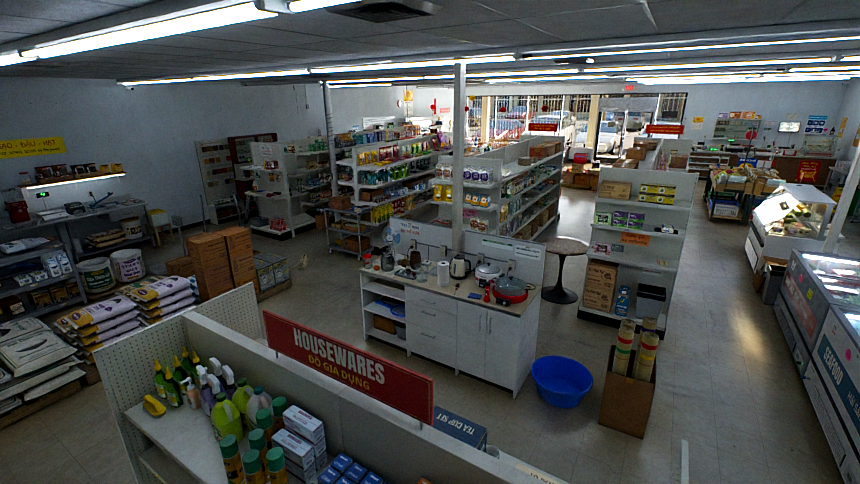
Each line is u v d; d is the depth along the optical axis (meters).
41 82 6.210
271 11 1.303
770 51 3.969
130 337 2.029
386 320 4.423
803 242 5.435
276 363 1.805
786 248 5.552
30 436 3.294
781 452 3.039
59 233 6.648
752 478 2.838
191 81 8.086
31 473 2.965
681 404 3.522
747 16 2.095
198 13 1.466
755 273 5.637
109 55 3.400
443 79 8.813
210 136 8.603
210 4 1.420
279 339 1.776
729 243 7.237
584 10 1.872
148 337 2.104
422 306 3.883
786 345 4.314
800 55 4.033
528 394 3.668
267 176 7.797
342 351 1.546
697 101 13.524
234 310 2.520
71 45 2.103
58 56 3.418
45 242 5.184
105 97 6.928
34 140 6.248
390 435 1.499
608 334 4.562
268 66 4.839
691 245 7.171
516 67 5.567
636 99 14.249
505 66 5.461
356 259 6.788
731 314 4.931
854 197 8.838
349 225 6.711
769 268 5.053
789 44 3.396
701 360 4.095
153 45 2.838
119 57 3.575
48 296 5.112
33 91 6.150
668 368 3.984
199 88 8.241
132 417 2.005
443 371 3.992
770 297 5.089
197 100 8.247
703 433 3.219
